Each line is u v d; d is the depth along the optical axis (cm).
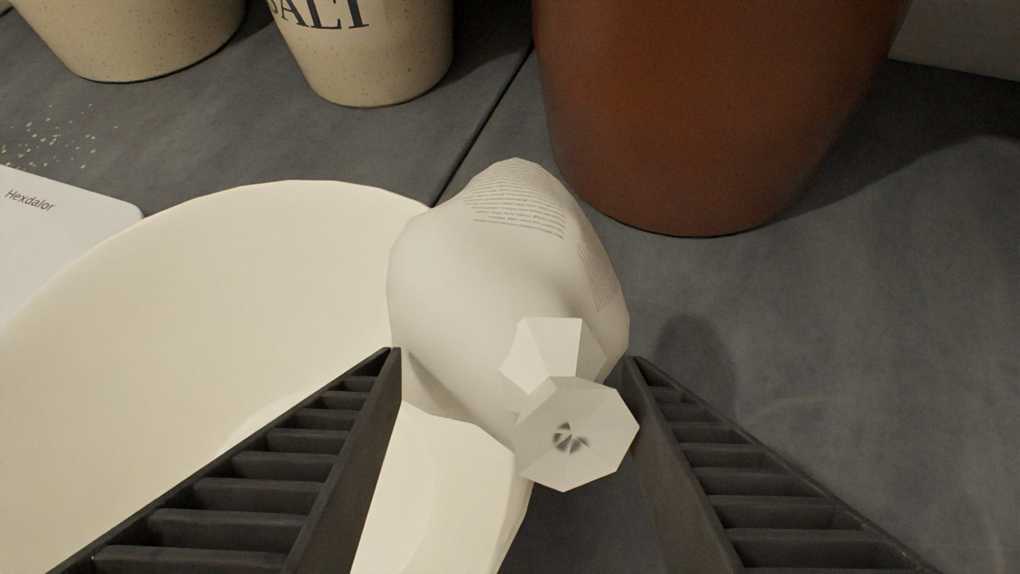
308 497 9.5
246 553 8.0
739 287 34.1
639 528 27.0
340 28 39.0
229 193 26.9
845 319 32.5
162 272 27.1
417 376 16.5
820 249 35.3
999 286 33.1
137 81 48.5
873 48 27.1
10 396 23.2
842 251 35.1
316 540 8.5
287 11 39.2
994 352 30.9
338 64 41.3
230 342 29.3
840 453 28.4
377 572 26.2
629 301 34.0
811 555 8.8
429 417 29.0
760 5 23.8
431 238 14.6
